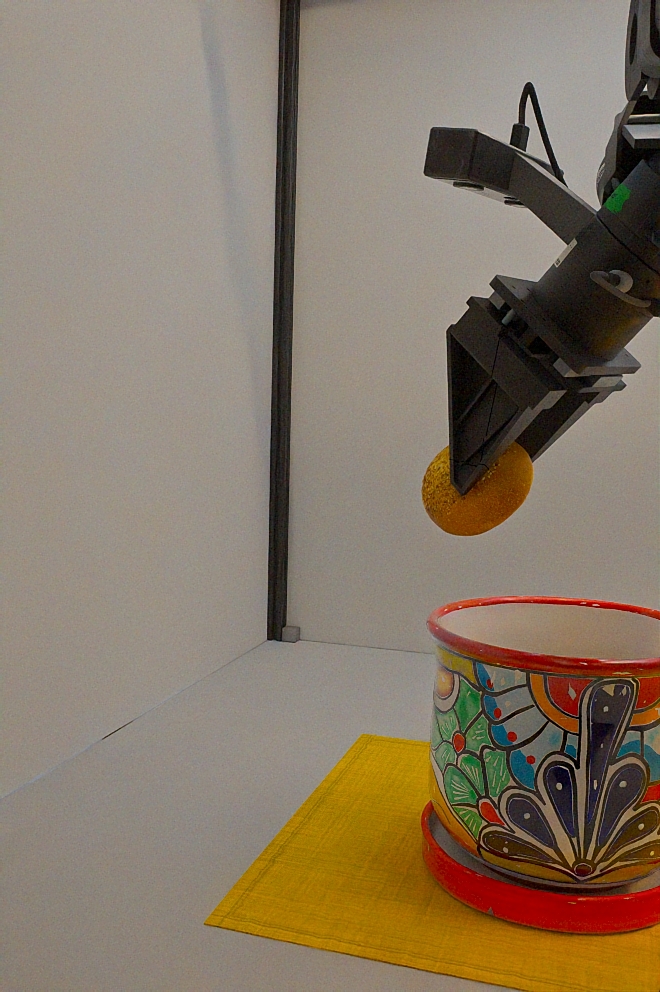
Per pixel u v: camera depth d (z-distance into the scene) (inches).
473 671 19.71
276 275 42.76
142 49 30.13
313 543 44.09
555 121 38.86
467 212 40.41
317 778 27.30
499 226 40.01
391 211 41.52
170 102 32.23
